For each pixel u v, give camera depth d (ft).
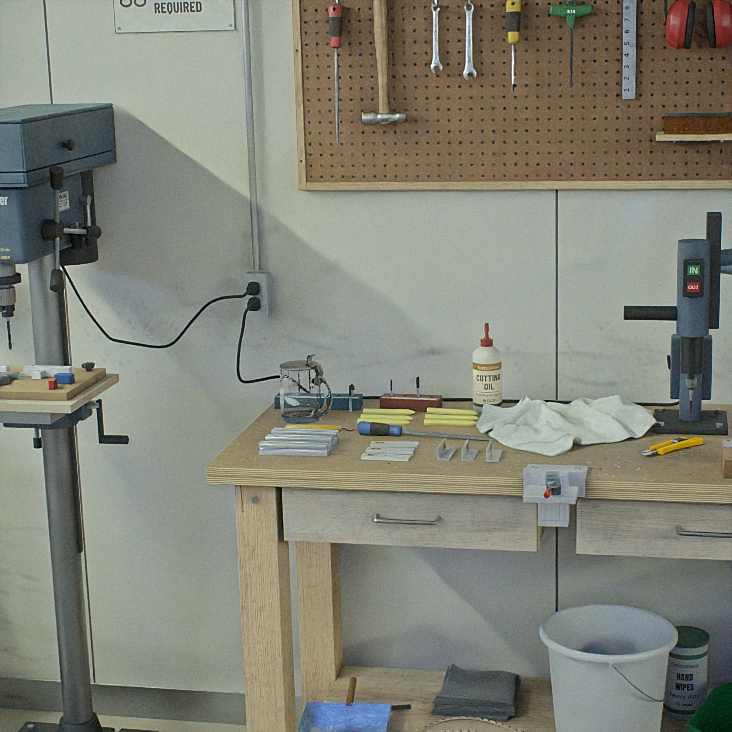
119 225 12.297
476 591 12.394
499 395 11.519
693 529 9.928
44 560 13.139
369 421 11.292
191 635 13.012
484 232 11.709
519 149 11.425
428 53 11.399
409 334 12.015
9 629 13.366
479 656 12.519
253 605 10.697
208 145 11.995
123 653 13.185
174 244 12.240
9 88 12.225
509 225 11.657
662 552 10.006
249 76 11.711
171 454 12.665
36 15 12.041
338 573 12.430
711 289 9.490
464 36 11.317
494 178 11.513
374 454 10.464
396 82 11.497
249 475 10.317
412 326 11.995
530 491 9.644
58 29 12.027
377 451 10.562
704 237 11.378
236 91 11.850
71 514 12.025
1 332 12.729
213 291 12.264
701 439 10.546
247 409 12.436
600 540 10.073
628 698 10.651
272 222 12.032
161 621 13.039
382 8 11.287
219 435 12.539
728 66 10.986
